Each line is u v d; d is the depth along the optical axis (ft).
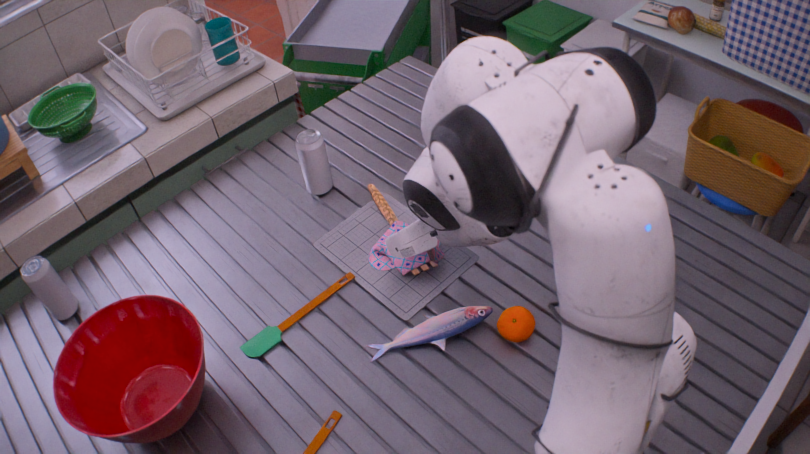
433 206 2.842
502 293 3.813
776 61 5.296
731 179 5.518
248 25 12.252
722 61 5.726
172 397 3.425
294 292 3.946
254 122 5.283
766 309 3.543
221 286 4.026
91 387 3.273
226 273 4.105
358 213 4.402
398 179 4.638
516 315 3.498
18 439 3.260
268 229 4.371
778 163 5.815
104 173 4.405
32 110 4.627
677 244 3.969
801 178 5.037
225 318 3.884
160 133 4.700
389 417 3.279
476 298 3.802
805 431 5.362
